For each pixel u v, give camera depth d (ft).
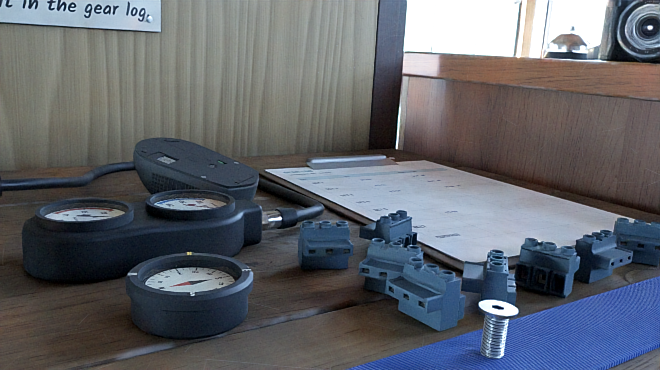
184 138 2.214
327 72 2.491
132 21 2.016
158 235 1.114
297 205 1.657
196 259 1.021
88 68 1.983
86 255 1.041
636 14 2.204
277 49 2.345
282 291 1.071
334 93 2.532
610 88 2.060
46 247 1.033
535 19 10.145
